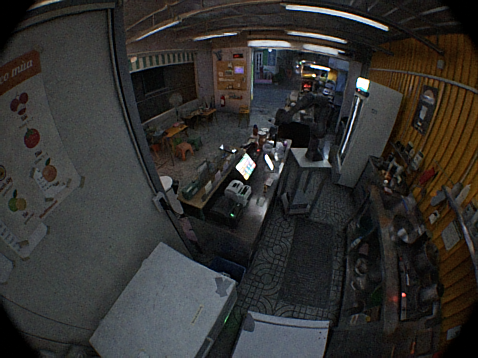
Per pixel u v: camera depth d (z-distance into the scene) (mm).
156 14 1505
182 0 1180
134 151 726
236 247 1139
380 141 1801
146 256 952
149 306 633
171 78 4400
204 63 4393
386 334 364
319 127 1393
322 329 533
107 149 570
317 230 1968
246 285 1472
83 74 336
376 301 960
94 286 524
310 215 2177
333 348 702
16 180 173
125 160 685
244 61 4338
